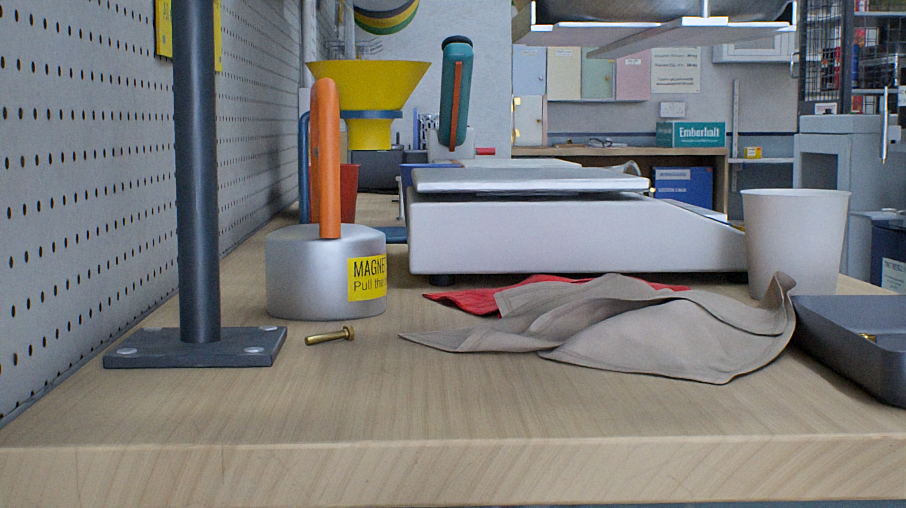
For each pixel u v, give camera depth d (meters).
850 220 4.381
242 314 0.908
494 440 0.548
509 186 1.051
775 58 6.970
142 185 0.914
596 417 0.587
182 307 0.747
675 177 6.895
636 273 1.147
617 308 0.809
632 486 0.552
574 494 0.551
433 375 0.686
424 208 1.040
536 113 6.730
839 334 0.673
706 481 0.553
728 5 0.646
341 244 0.871
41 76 0.657
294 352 0.757
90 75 0.762
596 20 0.662
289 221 1.769
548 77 6.919
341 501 0.547
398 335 0.805
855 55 5.167
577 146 7.011
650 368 0.698
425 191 1.049
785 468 0.554
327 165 0.859
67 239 0.706
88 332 0.752
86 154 0.750
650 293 0.827
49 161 0.671
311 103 0.938
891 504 0.579
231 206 1.400
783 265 0.950
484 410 0.602
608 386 0.656
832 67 5.429
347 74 1.421
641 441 0.550
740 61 7.034
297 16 2.349
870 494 0.557
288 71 2.146
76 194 0.726
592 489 0.551
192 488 0.543
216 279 0.748
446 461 0.547
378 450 0.545
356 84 1.428
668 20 0.655
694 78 7.195
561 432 0.559
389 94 1.444
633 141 7.225
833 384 0.660
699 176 6.892
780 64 7.212
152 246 0.949
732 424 0.573
